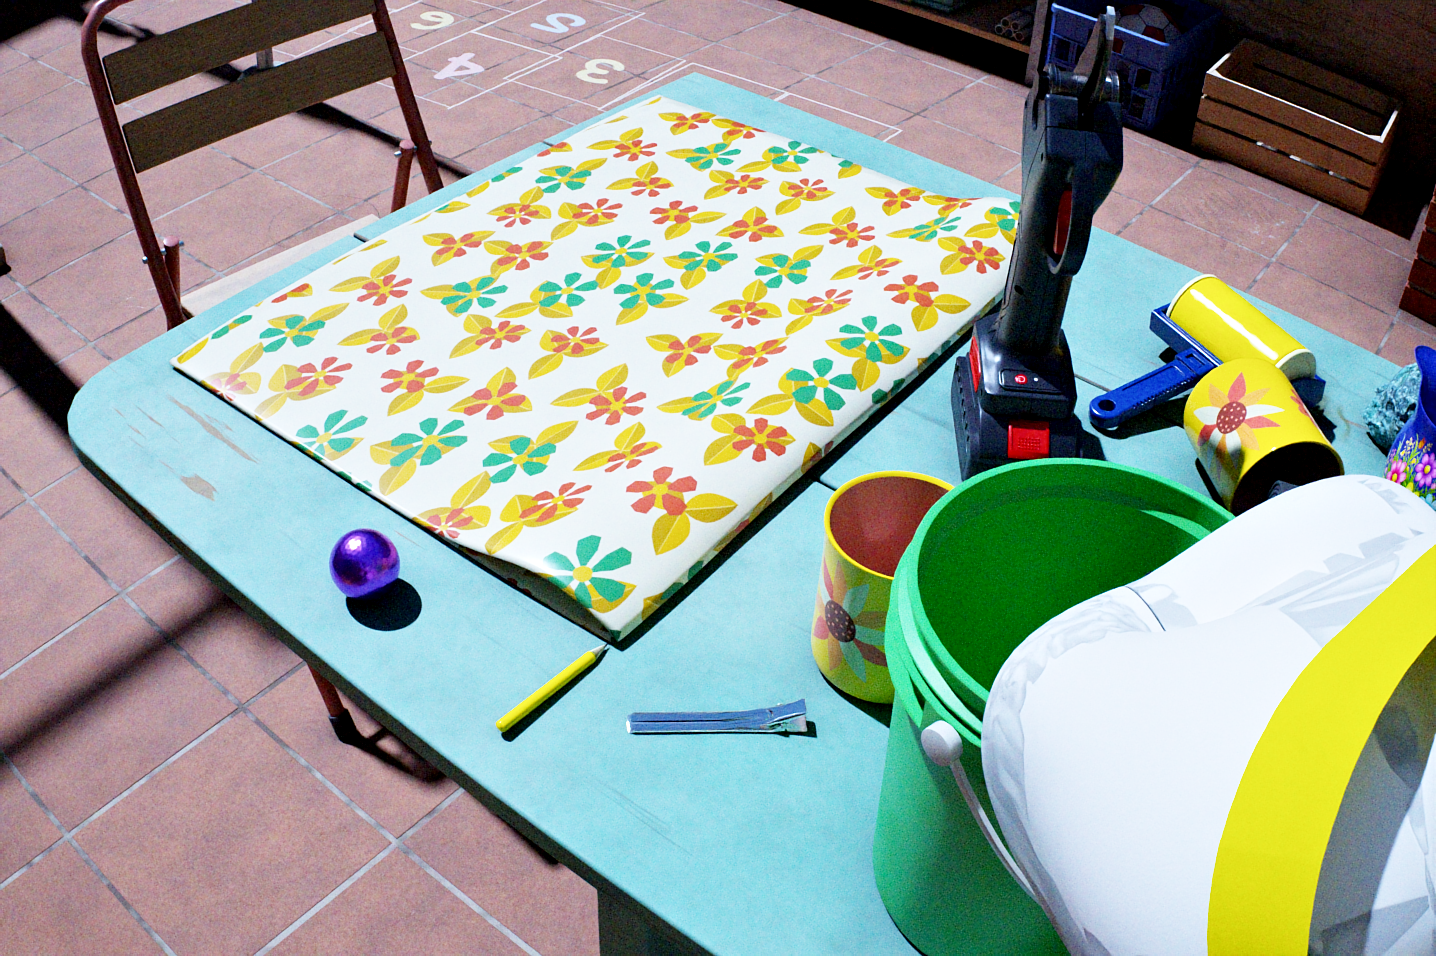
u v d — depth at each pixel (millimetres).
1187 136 3135
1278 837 158
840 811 695
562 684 747
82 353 2227
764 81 3193
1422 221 2922
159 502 850
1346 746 155
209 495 858
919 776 564
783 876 663
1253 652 187
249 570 807
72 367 2194
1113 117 763
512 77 3154
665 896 650
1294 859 153
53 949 1338
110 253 2489
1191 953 170
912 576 544
